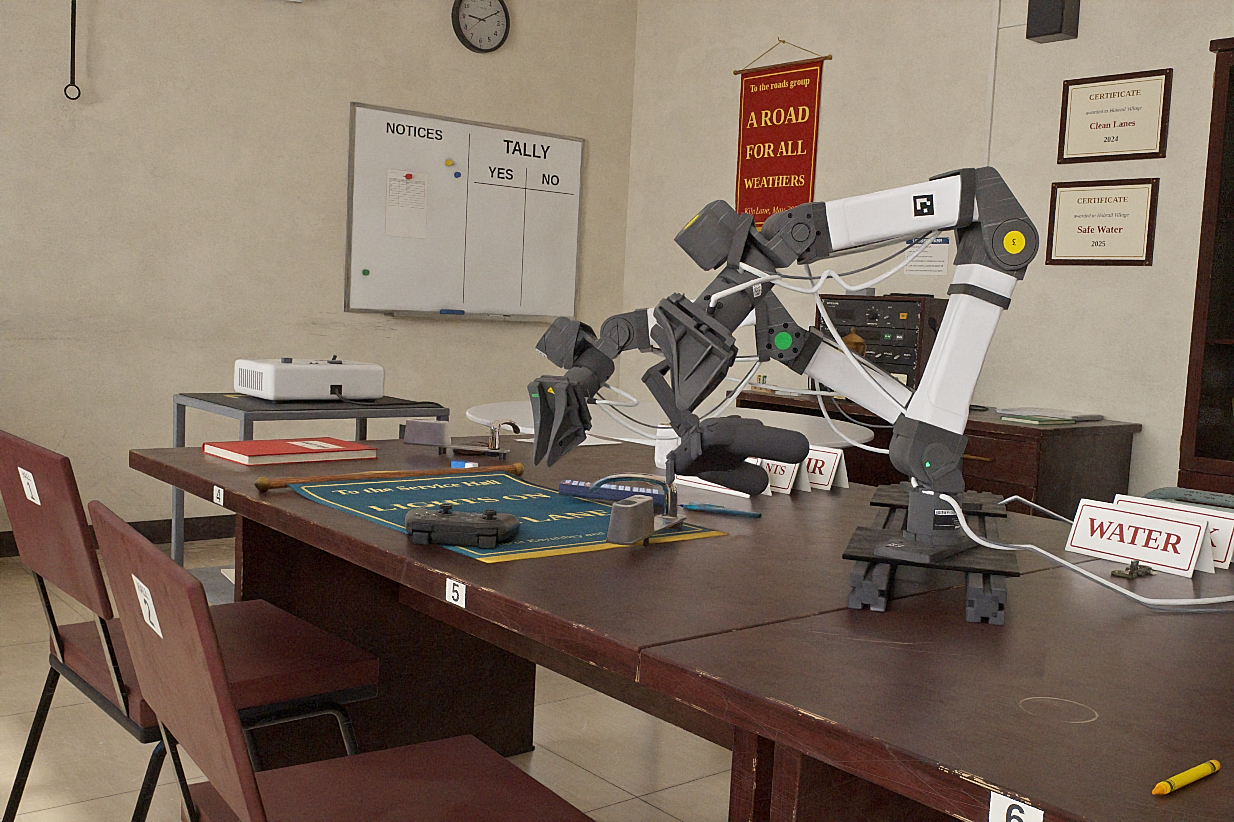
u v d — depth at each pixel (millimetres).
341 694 1876
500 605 1293
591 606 1260
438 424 2397
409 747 1539
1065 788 823
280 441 2333
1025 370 4494
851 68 5098
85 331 4607
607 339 1825
